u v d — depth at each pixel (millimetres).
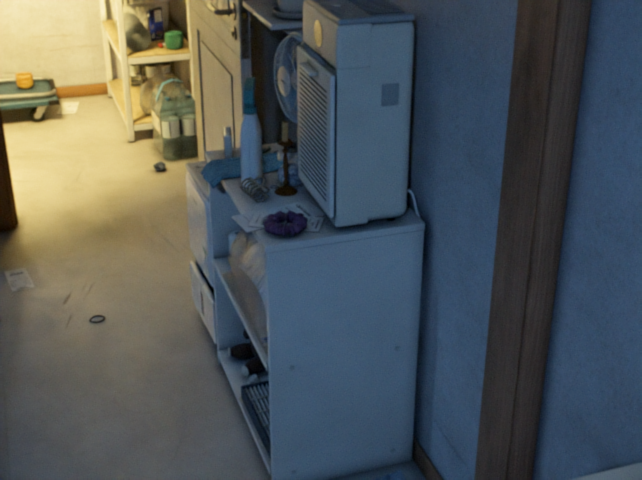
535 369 1861
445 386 2365
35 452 2657
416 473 2582
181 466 2606
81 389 2926
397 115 2174
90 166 4556
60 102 5422
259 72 3670
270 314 2276
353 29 2054
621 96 1516
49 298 3426
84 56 5438
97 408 2840
